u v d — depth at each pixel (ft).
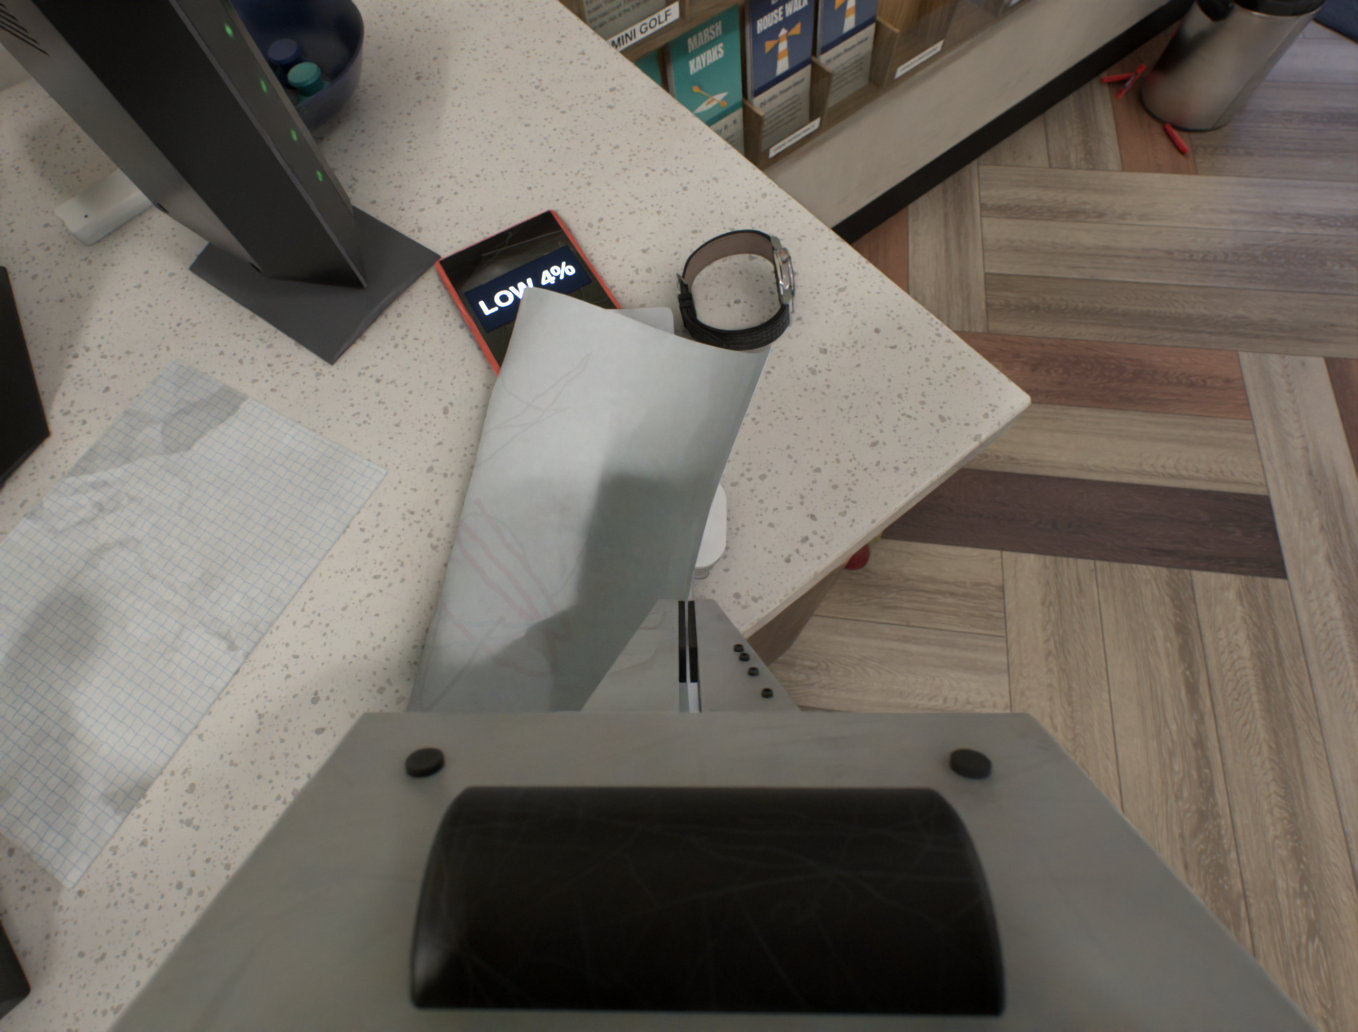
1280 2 4.331
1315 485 4.074
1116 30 5.086
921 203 5.069
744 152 3.192
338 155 1.444
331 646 1.040
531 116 1.456
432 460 1.152
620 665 0.570
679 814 0.277
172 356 1.267
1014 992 0.246
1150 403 4.340
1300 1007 3.135
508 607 0.964
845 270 1.254
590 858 0.261
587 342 1.013
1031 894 0.288
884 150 4.291
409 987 0.252
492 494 0.995
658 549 0.941
